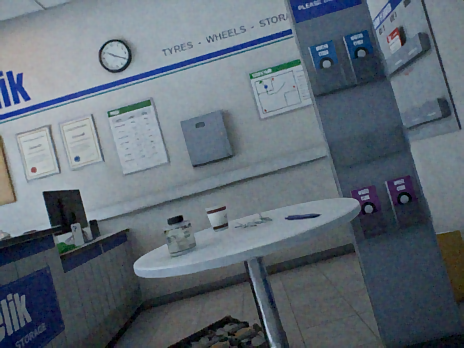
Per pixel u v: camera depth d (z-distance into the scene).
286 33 3.386
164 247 1.182
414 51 2.133
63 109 3.458
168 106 3.416
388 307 1.574
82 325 2.248
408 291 1.573
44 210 3.441
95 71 3.454
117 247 3.107
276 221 1.035
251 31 3.401
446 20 1.891
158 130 3.401
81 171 3.435
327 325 2.015
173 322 2.797
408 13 2.179
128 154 3.407
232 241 0.902
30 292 1.855
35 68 3.480
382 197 1.588
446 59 1.971
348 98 1.605
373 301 1.578
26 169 3.444
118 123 3.418
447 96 2.024
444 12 1.890
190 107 3.407
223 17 3.415
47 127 3.447
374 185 1.568
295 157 3.305
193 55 3.418
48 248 2.115
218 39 3.412
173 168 3.399
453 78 1.956
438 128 2.198
